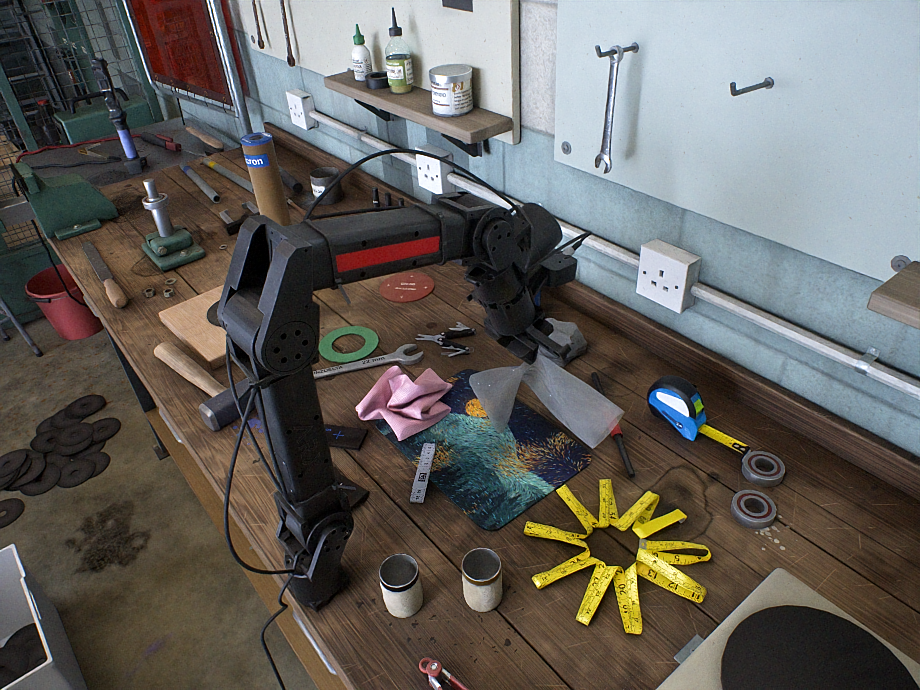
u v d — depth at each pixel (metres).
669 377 0.968
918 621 0.736
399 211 0.669
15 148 3.206
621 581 0.792
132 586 1.884
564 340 1.116
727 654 0.633
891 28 0.672
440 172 1.386
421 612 0.780
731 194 0.891
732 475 0.915
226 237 1.575
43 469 2.235
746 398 1.016
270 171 1.384
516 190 1.272
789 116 0.788
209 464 0.990
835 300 0.860
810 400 0.952
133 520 2.072
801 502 0.873
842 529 0.836
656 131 0.943
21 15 4.079
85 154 2.378
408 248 0.648
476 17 1.133
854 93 0.723
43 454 2.323
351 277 0.615
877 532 0.830
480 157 1.317
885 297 0.693
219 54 1.982
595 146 1.044
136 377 2.107
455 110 1.181
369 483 0.942
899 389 0.820
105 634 1.771
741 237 0.930
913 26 0.657
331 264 0.594
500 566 0.753
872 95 0.710
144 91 2.931
